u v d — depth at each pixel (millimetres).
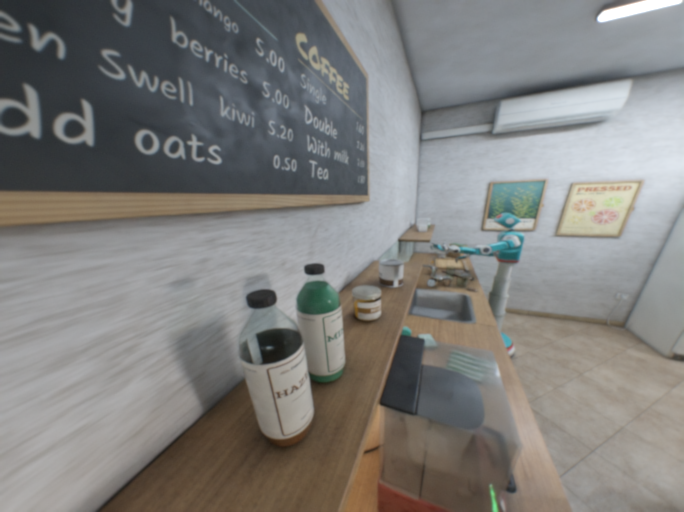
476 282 1849
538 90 1972
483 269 2697
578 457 1231
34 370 194
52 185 176
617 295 2310
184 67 252
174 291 292
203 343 337
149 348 272
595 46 1400
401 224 1892
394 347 487
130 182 219
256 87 346
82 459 228
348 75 633
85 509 233
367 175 871
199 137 275
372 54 868
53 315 201
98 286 226
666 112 1781
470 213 2533
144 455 279
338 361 387
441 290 1715
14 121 158
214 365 358
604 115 1786
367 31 800
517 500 525
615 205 2073
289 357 248
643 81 1767
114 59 201
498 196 2372
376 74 934
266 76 362
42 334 196
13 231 178
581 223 2206
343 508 242
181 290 300
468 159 2359
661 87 1747
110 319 237
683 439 1301
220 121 298
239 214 374
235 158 324
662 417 1431
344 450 289
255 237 411
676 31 1291
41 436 201
